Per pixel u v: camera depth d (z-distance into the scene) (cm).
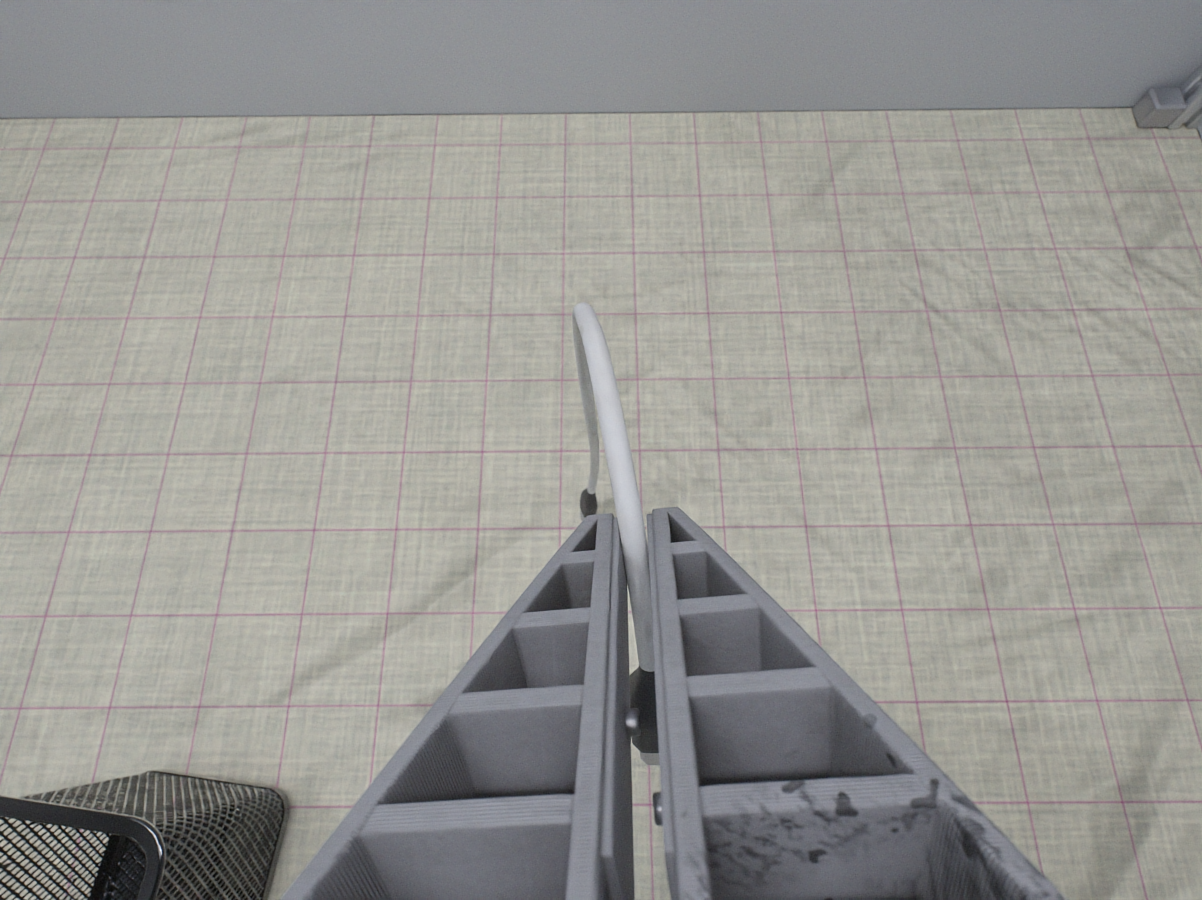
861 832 5.8
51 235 41.5
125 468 36.1
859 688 6.8
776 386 37.6
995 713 31.6
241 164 43.3
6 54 40.2
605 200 42.2
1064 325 38.8
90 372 38.1
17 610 33.5
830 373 37.8
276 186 42.7
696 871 5.3
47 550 34.6
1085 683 32.0
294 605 33.5
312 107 44.0
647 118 44.5
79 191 42.6
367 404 37.3
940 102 44.0
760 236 41.1
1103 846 29.7
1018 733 31.3
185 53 40.2
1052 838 29.8
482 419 37.0
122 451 36.5
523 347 38.5
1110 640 32.7
